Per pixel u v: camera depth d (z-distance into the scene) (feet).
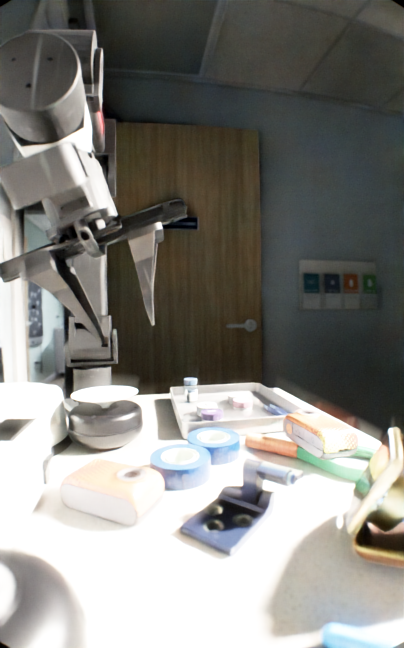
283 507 0.794
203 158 5.296
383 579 0.522
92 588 0.529
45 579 0.337
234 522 0.707
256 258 5.460
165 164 5.212
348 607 0.469
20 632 0.251
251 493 0.766
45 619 0.280
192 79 5.742
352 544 0.633
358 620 0.437
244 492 0.778
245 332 5.463
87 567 0.583
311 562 0.591
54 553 0.617
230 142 5.353
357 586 0.515
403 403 6.746
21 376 2.216
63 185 0.587
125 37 4.657
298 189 6.206
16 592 0.300
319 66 5.328
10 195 0.579
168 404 1.793
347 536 0.661
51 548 0.632
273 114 6.089
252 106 6.011
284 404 1.617
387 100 6.132
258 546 0.649
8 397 1.109
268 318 6.154
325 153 6.297
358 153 6.432
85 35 0.776
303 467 1.013
